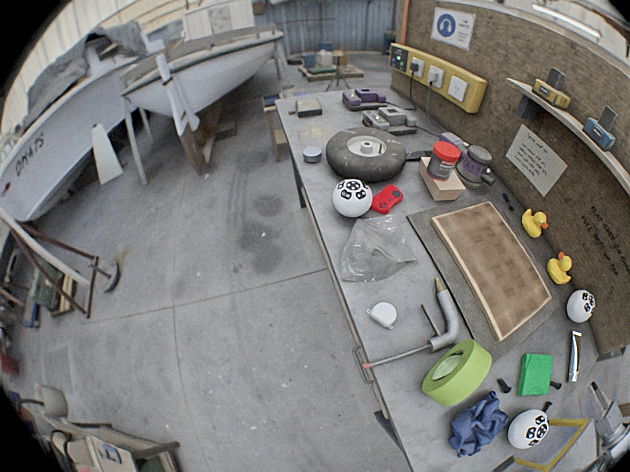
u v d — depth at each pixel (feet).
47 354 2.452
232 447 2.656
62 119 3.355
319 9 13.659
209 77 4.564
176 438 2.525
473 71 1.924
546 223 1.616
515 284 1.447
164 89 4.069
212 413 3.046
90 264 3.723
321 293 4.581
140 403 2.814
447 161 1.739
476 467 0.733
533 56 1.074
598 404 0.486
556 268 1.459
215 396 3.270
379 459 2.614
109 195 6.700
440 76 2.258
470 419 0.889
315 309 4.390
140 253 5.080
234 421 3.009
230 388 3.406
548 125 1.347
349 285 1.608
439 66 2.215
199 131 6.337
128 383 3.026
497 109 1.893
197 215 5.801
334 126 2.829
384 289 1.585
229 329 4.101
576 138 1.090
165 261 4.957
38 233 2.265
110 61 5.006
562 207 1.495
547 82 0.942
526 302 1.352
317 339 4.048
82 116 4.555
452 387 0.868
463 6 1.370
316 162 2.376
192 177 6.785
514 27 1.029
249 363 3.732
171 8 8.393
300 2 12.729
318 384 3.550
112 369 3.113
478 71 1.854
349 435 2.955
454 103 2.330
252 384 3.494
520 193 2.025
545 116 1.334
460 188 1.913
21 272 3.976
